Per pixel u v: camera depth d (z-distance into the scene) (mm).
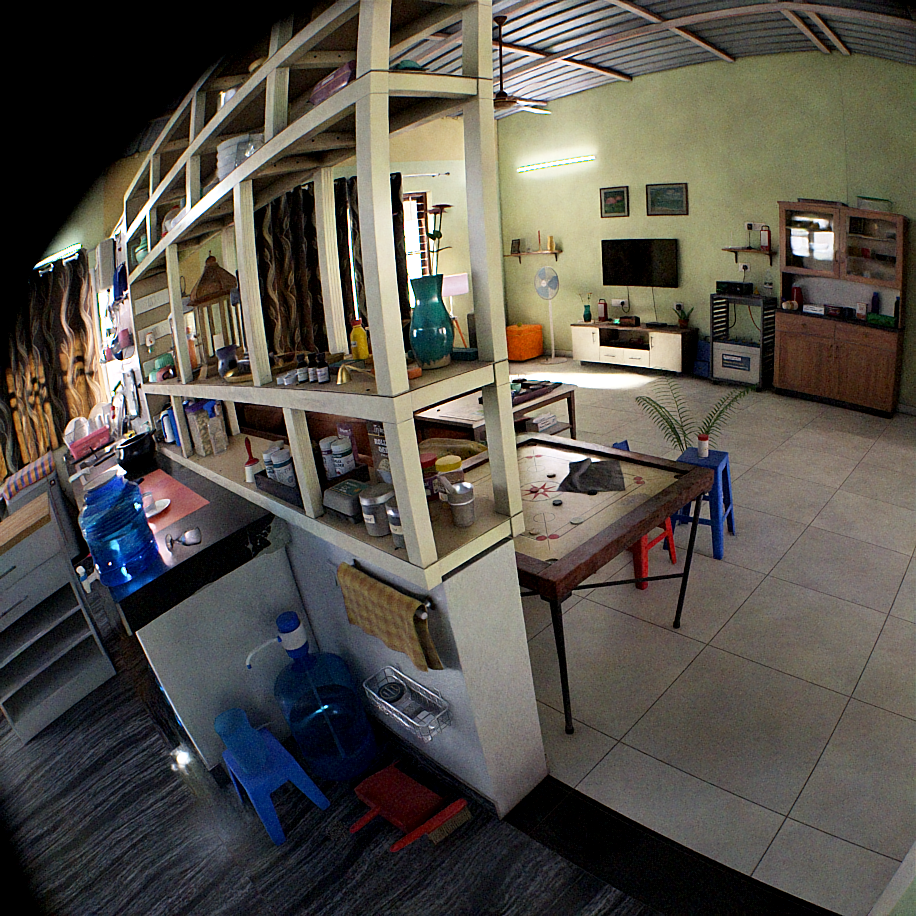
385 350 943
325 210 1253
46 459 2793
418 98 879
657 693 2123
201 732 1609
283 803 1682
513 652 1509
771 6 2538
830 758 1810
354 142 1034
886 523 3158
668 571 2801
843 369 4868
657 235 5621
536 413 5034
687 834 1614
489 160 939
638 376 6060
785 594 2607
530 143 5755
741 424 4621
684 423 4649
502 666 1487
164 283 2178
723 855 1543
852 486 3587
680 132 4790
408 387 1010
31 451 2873
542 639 2408
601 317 6399
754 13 2672
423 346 1115
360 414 1076
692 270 5625
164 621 1427
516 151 5915
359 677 1842
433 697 1540
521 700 1597
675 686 2149
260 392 1331
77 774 1628
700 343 5829
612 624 2476
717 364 5589
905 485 3613
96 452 2943
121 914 1169
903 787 1669
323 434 2265
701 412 4902
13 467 2754
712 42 3572
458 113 5190
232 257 1709
